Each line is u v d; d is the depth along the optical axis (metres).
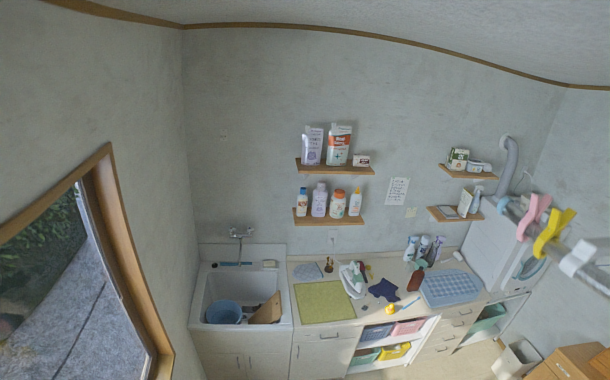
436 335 1.877
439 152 1.785
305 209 1.751
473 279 1.889
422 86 1.559
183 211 1.560
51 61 0.420
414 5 0.522
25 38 0.364
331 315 1.642
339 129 1.545
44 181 0.429
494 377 1.930
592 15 0.349
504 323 2.202
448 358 2.151
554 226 0.360
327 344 1.710
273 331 1.551
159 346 1.118
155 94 1.040
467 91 1.591
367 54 1.448
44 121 0.419
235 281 1.967
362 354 2.101
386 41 1.417
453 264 2.087
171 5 0.668
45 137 0.426
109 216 0.778
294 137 1.642
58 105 0.455
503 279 1.744
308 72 1.471
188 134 1.559
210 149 1.619
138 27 0.778
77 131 0.534
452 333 1.913
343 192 1.723
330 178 1.794
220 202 1.791
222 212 1.827
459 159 1.693
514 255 1.638
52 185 0.454
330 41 1.399
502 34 0.578
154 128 1.065
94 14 0.514
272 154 1.677
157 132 1.104
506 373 1.830
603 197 1.432
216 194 1.761
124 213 0.793
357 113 1.610
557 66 0.905
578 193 1.578
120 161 0.780
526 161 1.906
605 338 1.412
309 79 1.491
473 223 2.061
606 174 1.417
